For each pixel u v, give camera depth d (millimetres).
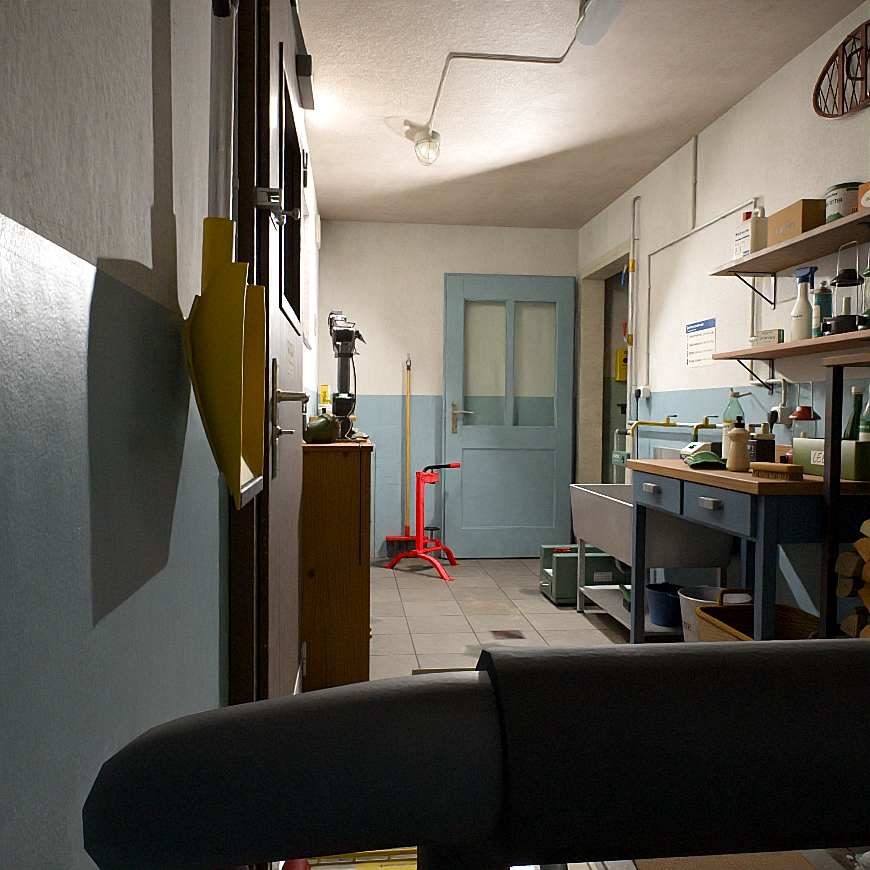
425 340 5312
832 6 2431
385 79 2995
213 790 115
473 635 3482
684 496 2482
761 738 109
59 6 564
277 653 1621
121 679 727
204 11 1115
